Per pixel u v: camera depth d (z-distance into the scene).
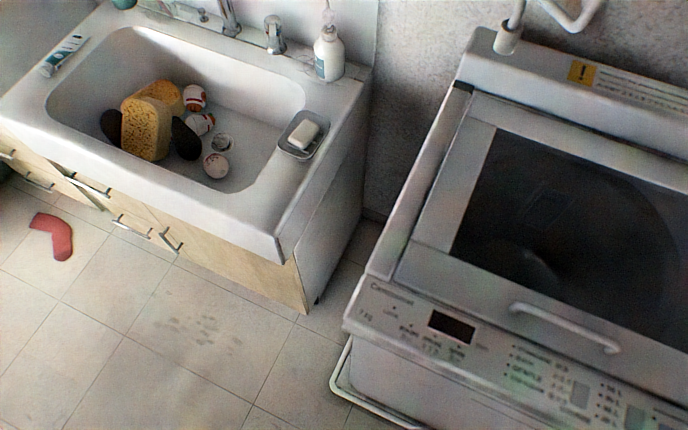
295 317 1.572
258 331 1.549
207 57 1.074
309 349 1.523
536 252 1.124
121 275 1.639
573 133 0.726
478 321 0.596
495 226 1.106
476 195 0.812
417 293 0.619
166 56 1.136
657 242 0.732
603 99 0.694
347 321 0.594
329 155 0.979
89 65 1.060
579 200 0.856
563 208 0.900
